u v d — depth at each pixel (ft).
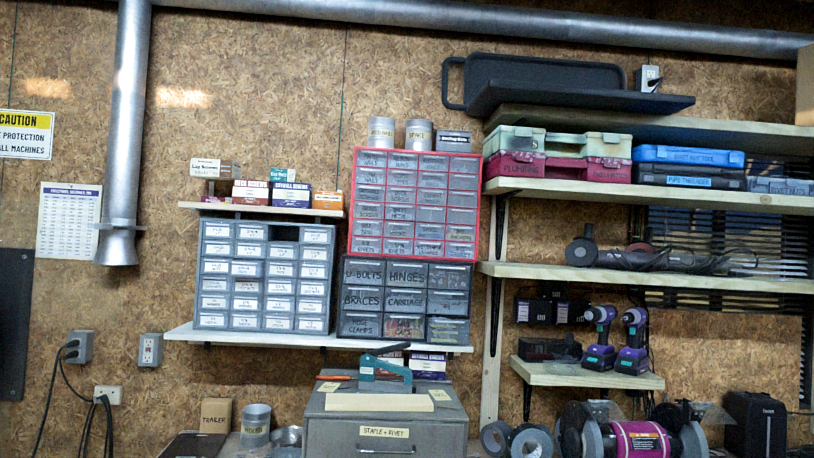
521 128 5.102
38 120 5.780
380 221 6.019
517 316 5.967
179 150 5.888
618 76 6.217
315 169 5.994
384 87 6.079
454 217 6.083
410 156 5.781
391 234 5.656
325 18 5.808
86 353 5.618
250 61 5.974
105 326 5.776
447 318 5.459
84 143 5.814
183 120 5.900
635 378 5.327
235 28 5.972
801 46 6.044
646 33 5.915
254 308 5.375
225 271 5.386
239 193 5.443
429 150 5.702
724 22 6.410
